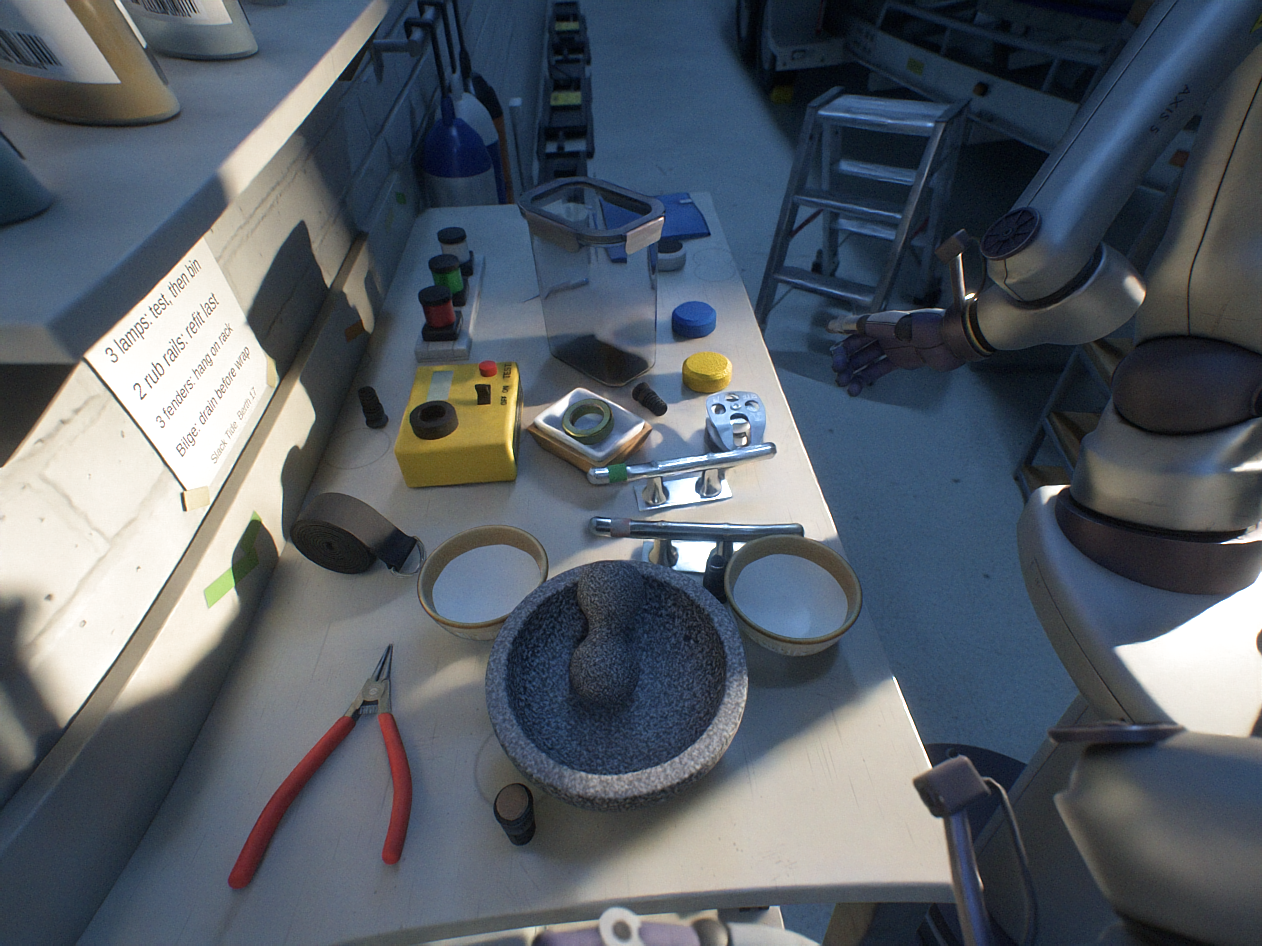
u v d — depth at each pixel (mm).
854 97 2316
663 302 1130
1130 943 303
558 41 6043
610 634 550
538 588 592
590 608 552
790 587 670
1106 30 2857
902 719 593
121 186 397
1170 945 291
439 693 627
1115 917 974
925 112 2163
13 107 468
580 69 5414
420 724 607
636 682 548
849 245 3220
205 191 404
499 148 1689
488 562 697
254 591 702
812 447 2203
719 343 1033
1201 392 731
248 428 750
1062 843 959
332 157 1054
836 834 530
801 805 545
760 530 683
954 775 339
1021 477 2014
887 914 559
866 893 514
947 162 2255
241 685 645
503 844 534
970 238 643
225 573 655
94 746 515
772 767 566
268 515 736
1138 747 301
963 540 1899
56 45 437
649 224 817
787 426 883
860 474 2103
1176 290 725
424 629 678
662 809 546
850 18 4247
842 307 2824
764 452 768
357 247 1084
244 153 451
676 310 1050
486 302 1151
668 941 271
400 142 1420
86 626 534
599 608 549
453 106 1473
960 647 1660
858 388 782
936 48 3467
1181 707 693
